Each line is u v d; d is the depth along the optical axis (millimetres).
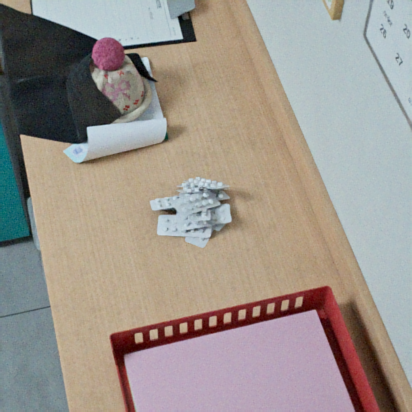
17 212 2421
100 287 1456
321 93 1439
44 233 1517
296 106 1593
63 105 1691
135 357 1348
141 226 1530
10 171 2275
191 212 1485
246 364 1345
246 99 1712
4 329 2405
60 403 2282
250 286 1463
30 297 2465
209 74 1750
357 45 1240
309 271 1483
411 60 1040
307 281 1471
